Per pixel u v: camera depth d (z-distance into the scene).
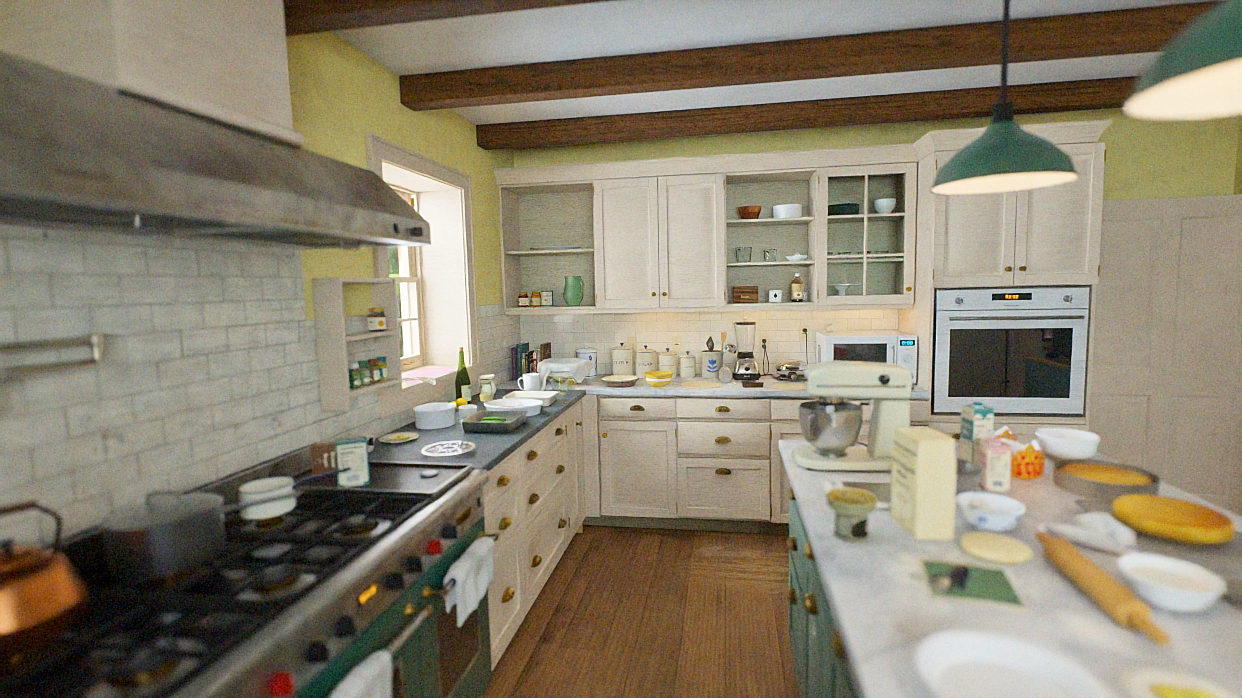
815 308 3.633
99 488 1.415
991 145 1.531
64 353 1.342
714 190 3.655
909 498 1.425
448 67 2.640
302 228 1.412
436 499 1.764
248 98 1.493
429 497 1.751
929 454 1.384
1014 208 3.127
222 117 1.394
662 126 3.375
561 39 2.371
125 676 0.989
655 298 3.775
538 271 4.244
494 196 3.849
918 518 1.399
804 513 1.594
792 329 3.980
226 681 0.972
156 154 1.074
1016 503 1.482
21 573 1.041
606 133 3.433
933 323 3.369
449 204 3.375
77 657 1.077
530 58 2.559
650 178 3.706
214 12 1.395
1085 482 1.657
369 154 2.475
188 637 1.132
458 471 2.007
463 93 2.678
